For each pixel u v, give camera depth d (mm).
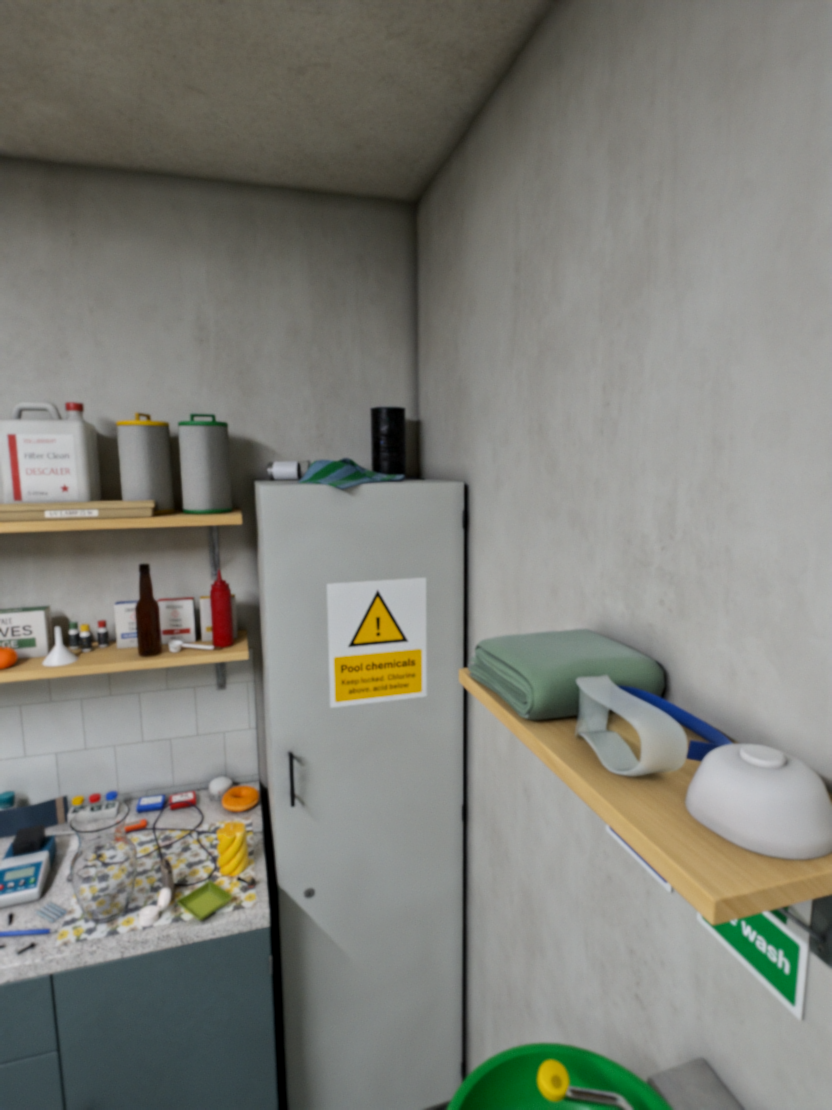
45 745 1684
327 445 1798
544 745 699
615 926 962
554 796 1135
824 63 566
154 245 1603
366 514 1405
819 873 479
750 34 642
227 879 1420
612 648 845
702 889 462
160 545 1704
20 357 1551
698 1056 793
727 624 711
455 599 1496
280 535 1356
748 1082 713
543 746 699
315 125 1363
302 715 1425
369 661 1454
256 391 1722
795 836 495
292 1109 1554
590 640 885
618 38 852
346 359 1781
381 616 1447
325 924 1512
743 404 674
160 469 1525
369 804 1503
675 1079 754
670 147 764
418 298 1796
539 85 1066
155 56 1129
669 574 803
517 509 1228
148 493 1519
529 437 1164
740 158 662
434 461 1723
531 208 1114
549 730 737
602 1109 768
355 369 1792
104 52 1117
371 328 1790
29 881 1363
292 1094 1548
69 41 1087
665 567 810
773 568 646
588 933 1042
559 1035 1161
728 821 519
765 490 651
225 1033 1325
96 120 1336
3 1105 1212
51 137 1403
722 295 695
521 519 1213
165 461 1540
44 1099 1233
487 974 1512
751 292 656
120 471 1533
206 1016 1307
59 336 1570
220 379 1692
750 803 509
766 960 675
